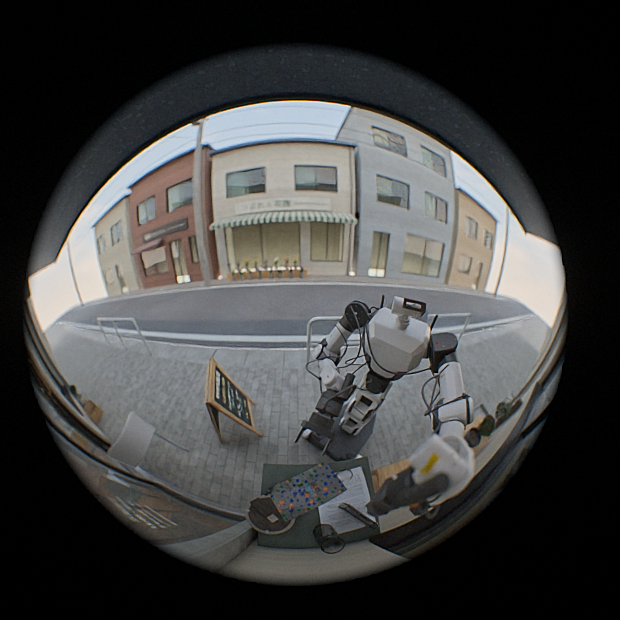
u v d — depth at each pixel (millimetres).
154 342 2490
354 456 895
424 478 92
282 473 425
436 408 273
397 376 568
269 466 452
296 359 2276
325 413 409
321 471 428
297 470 438
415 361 464
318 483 380
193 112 206
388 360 546
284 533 173
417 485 86
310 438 1140
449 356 359
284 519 229
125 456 331
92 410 697
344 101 241
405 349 471
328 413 439
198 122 1928
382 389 712
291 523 213
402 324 496
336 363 757
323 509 271
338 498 308
